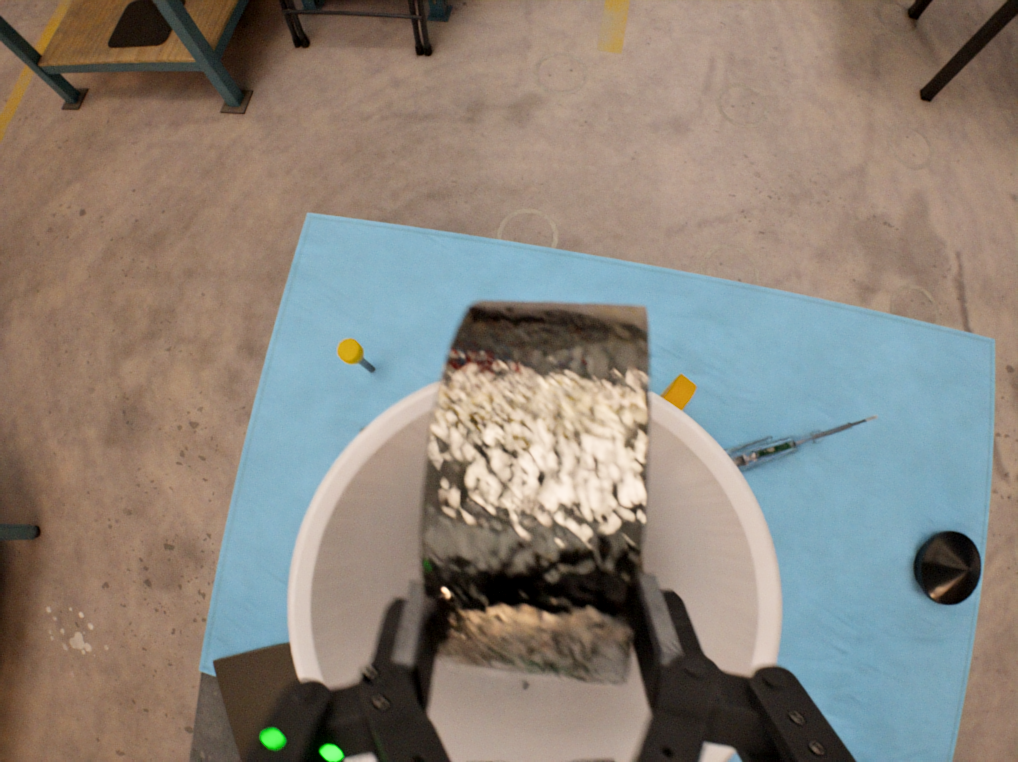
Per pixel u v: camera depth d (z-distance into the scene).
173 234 1.504
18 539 1.276
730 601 0.358
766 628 0.313
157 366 1.432
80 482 1.380
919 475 0.577
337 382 0.620
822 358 0.606
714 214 1.454
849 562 0.563
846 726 0.530
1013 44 1.550
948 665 0.536
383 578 0.457
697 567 0.418
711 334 0.615
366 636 0.399
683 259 1.433
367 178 1.509
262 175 1.526
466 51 1.579
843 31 1.563
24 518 1.366
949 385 0.594
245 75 1.599
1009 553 1.257
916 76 1.527
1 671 1.285
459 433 0.155
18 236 1.536
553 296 0.629
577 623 0.150
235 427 1.393
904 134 1.487
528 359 0.164
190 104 1.590
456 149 1.515
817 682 0.541
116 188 1.545
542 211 1.471
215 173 1.535
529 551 0.148
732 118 1.507
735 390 0.603
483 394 0.159
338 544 0.362
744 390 0.602
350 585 0.389
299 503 0.597
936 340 0.604
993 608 1.233
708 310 0.620
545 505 0.147
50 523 1.361
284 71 1.594
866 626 0.550
